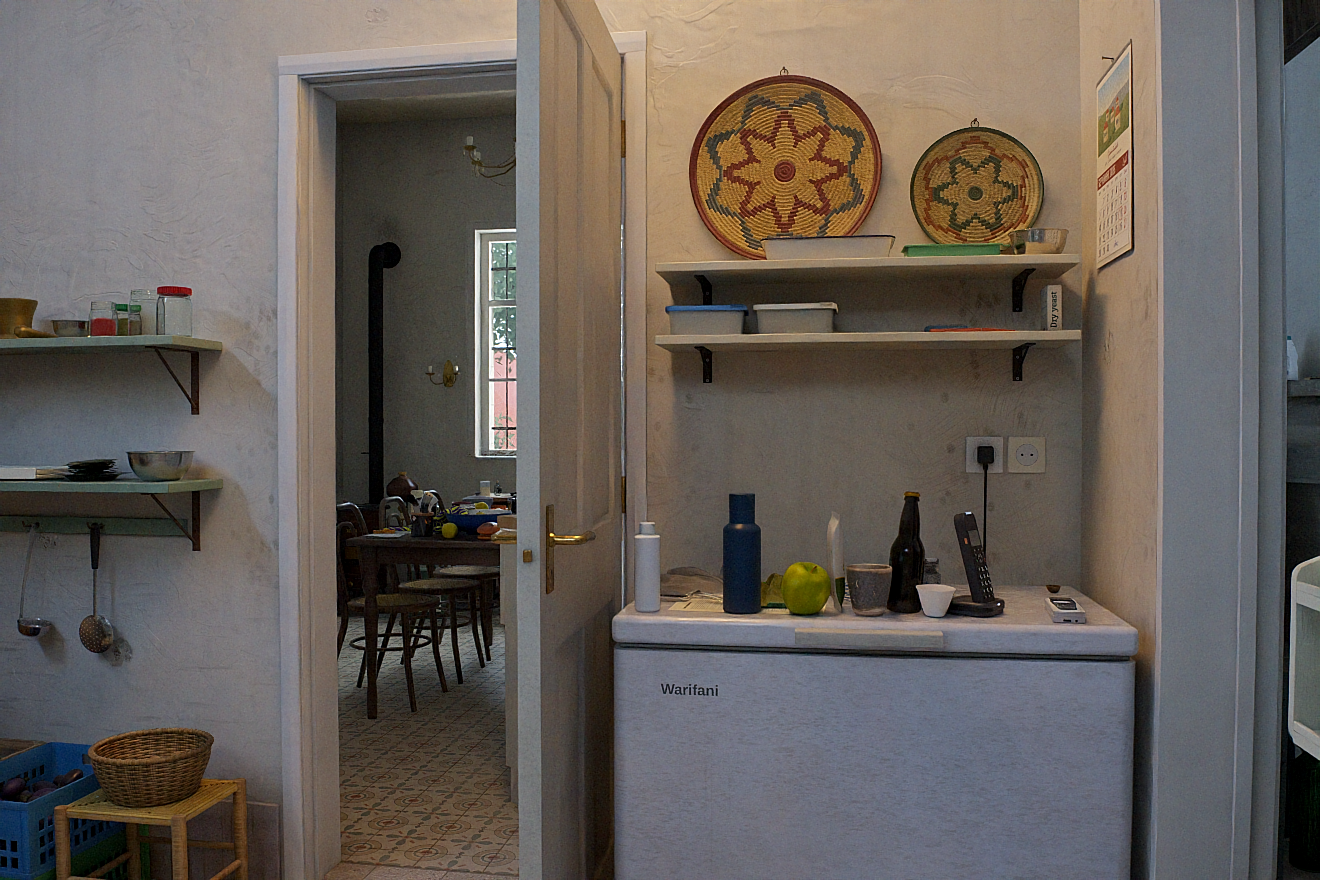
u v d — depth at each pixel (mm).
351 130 7565
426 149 7477
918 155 2475
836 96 2483
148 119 2790
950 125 2463
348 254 7581
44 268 2847
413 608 4539
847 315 2507
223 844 2633
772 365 2537
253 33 2738
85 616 2842
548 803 1815
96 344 2580
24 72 2850
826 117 2499
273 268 2738
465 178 7434
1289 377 3806
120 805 2426
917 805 1915
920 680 1911
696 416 2568
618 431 2548
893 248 2488
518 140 1753
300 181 2724
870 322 2499
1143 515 1938
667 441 2580
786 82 2502
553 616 1857
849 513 2513
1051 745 1876
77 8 2822
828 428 2518
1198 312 1812
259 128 2739
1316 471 1940
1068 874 1874
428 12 2661
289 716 2734
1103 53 2202
